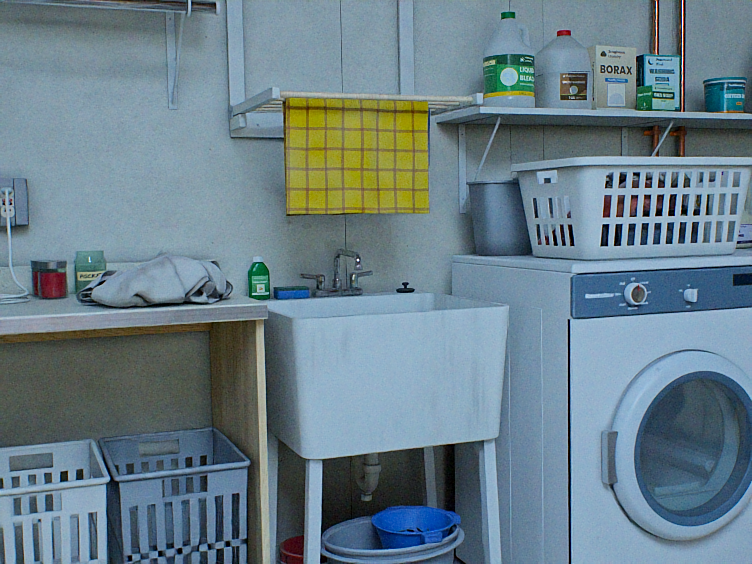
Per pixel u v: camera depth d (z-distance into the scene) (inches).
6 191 95.20
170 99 105.52
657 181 95.30
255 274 106.70
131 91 104.06
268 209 110.55
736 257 97.42
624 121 120.55
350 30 112.84
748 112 135.41
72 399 103.83
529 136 122.62
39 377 102.43
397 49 115.18
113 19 102.90
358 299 109.16
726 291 96.98
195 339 108.38
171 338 107.37
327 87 112.24
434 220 118.43
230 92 107.35
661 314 94.48
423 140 100.78
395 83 115.36
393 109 99.20
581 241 94.93
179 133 106.25
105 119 103.25
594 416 92.31
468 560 114.00
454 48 117.95
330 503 115.71
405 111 99.62
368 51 113.83
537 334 96.64
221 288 88.27
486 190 108.02
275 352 94.93
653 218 96.00
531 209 102.71
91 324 80.85
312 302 107.14
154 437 100.98
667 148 130.66
